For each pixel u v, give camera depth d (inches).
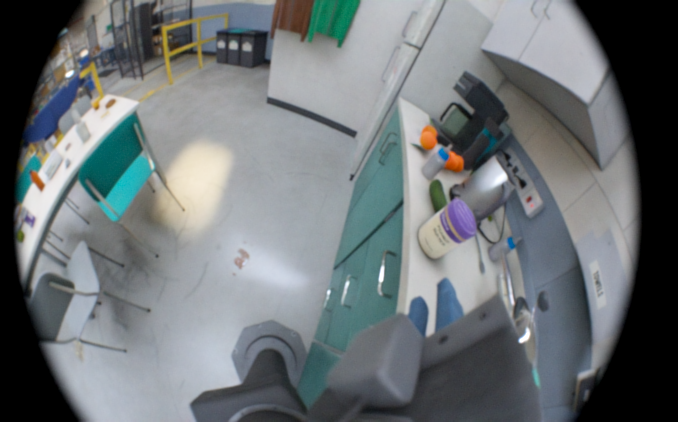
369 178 42.75
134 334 21.35
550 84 6.61
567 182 9.42
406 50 33.15
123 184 23.28
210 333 31.05
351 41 50.82
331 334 25.78
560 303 7.22
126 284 26.10
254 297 39.10
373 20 42.29
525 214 17.54
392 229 20.82
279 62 63.29
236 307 36.45
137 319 23.76
